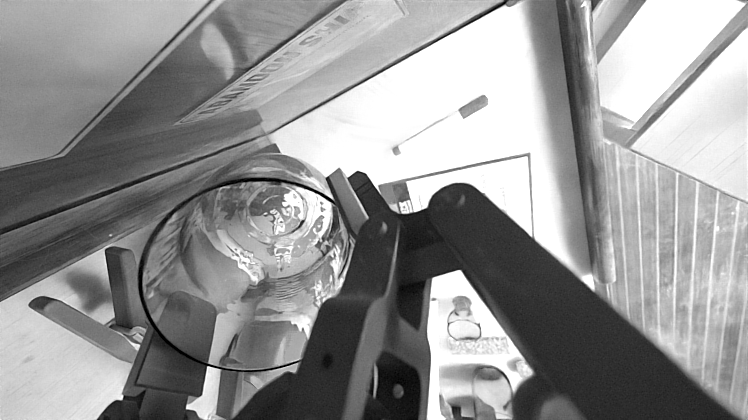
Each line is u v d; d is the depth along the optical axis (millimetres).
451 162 382
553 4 276
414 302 68
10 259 170
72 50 50
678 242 1173
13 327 190
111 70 62
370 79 357
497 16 292
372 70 303
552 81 307
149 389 80
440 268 66
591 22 253
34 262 178
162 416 79
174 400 84
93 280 232
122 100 82
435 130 353
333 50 139
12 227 183
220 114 154
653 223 1162
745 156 384
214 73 95
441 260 64
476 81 326
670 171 1054
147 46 60
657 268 1252
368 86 362
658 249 1209
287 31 91
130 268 191
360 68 246
